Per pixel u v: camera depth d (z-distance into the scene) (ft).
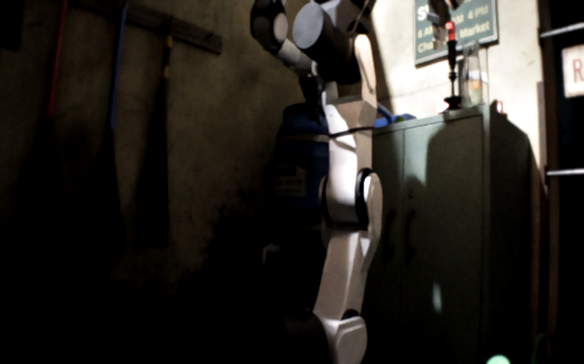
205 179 6.594
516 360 4.367
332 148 4.068
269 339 2.959
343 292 3.724
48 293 4.964
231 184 6.917
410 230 4.669
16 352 4.642
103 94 5.541
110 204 5.412
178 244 6.245
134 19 5.803
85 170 5.353
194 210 6.446
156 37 6.092
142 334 5.803
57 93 5.117
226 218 6.830
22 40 4.802
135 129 5.847
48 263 4.983
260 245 7.271
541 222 4.606
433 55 6.088
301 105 6.278
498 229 4.025
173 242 6.191
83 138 5.345
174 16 6.298
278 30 4.331
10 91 4.705
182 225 6.301
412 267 4.601
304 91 5.310
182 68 6.375
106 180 5.355
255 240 7.204
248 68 7.222
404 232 4.737
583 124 14.540
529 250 4.711
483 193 3.959
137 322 5.760
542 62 4.746
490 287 3.857
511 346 4.251
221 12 6.880
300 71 5.160
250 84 7.240
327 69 3.798
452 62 4.646
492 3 5.299
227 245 6.825
